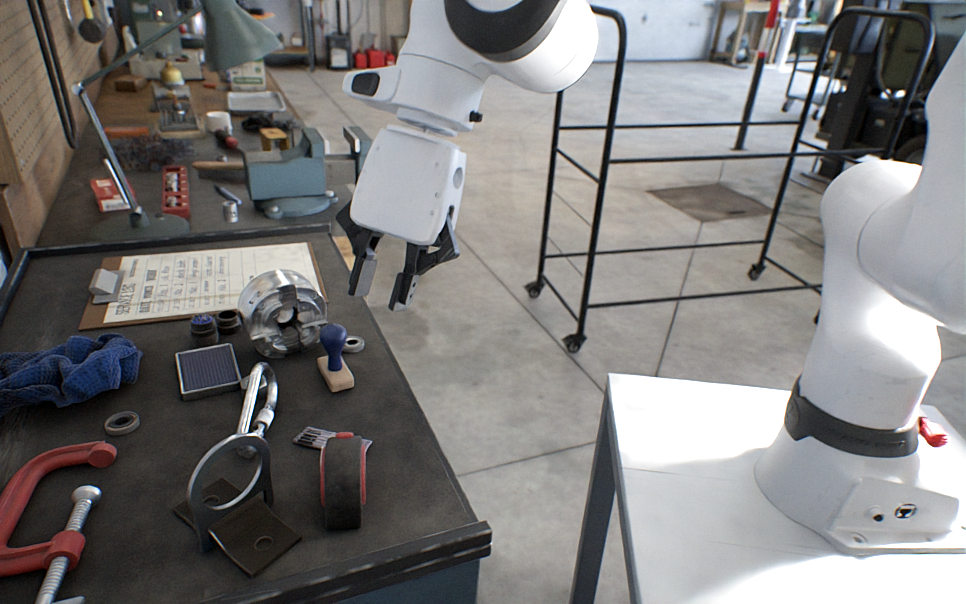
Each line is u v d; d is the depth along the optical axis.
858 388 0.682
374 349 0.853
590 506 1.088
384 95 0.620
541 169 4.892
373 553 0.551
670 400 0.953
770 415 0.935
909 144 4.531
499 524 1.842
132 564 0.549
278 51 7.691
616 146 5.590
